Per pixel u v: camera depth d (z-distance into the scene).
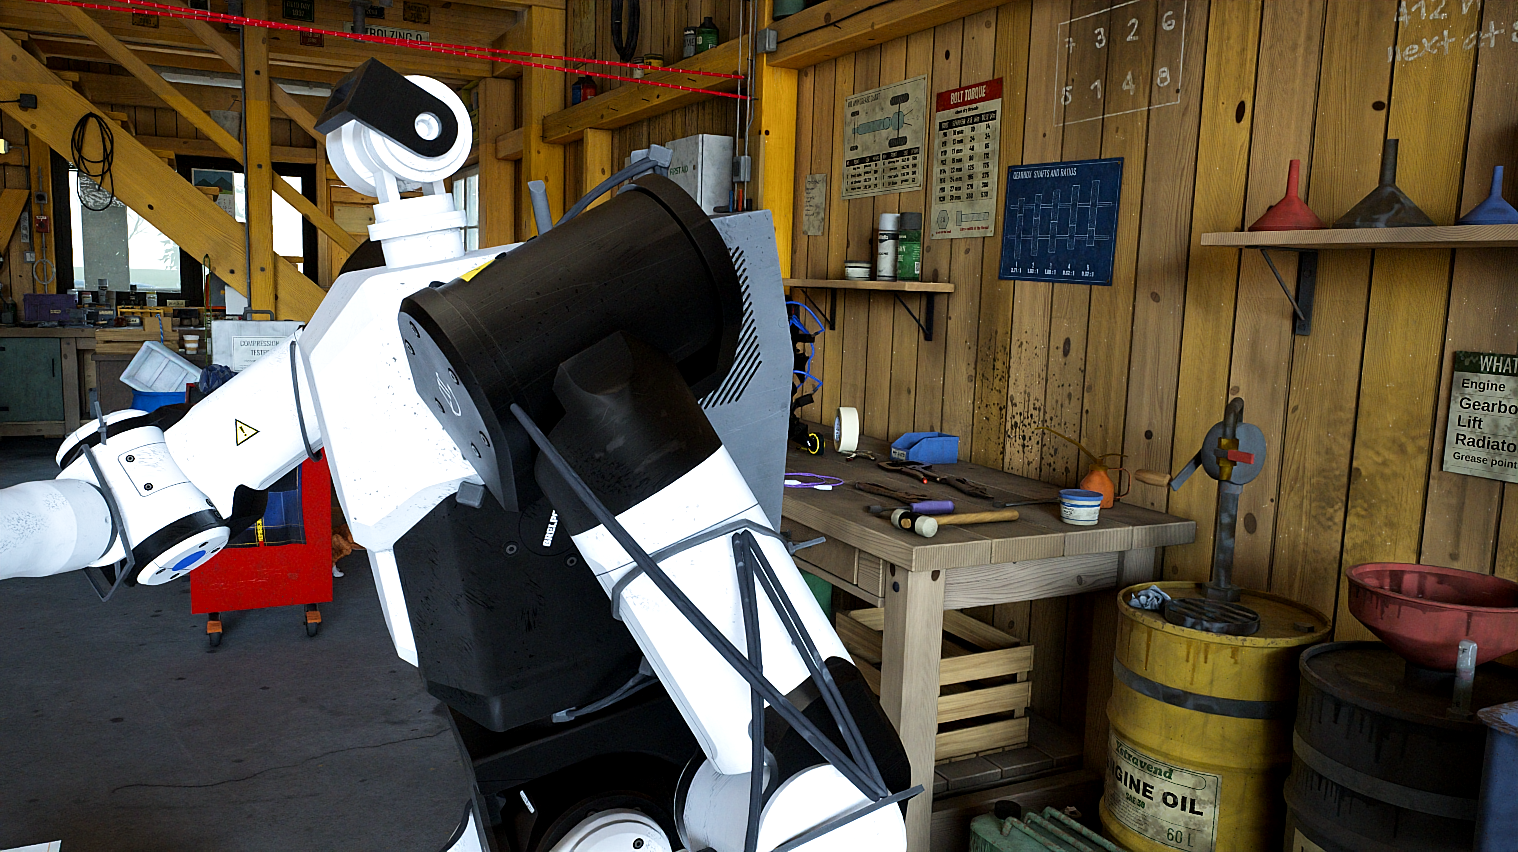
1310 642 1.868
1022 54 2.914
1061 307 2.811
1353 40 2.083
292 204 6.106
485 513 0.653
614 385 0.521
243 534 3.808
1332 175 2.130
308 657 3.870
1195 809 1.909
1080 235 2.736
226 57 5.870
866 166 3.596
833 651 0.558
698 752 0.619
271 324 4.420
